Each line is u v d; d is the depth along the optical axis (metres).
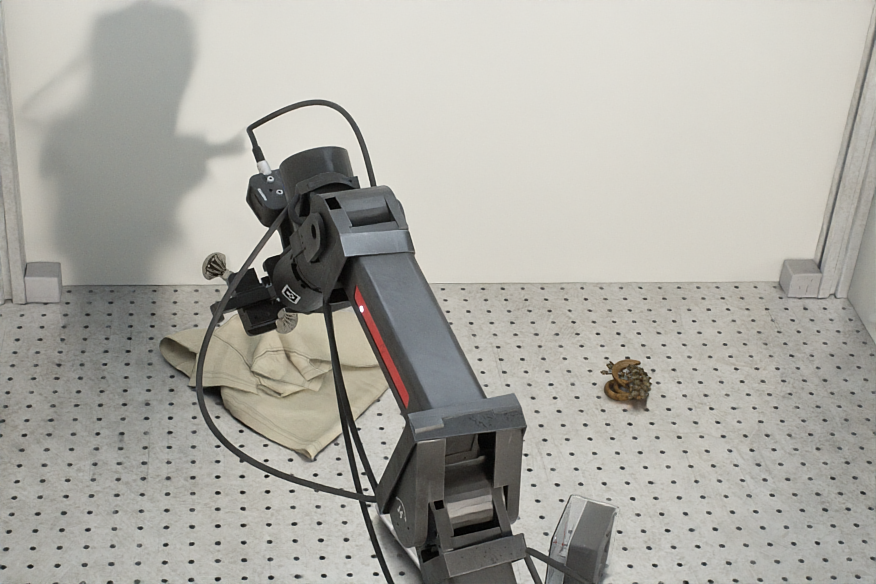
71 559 1.504
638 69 1.825
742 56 1.832
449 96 1.816
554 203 1.914
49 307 1.856
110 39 1.727
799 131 1.898
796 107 1.879
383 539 1.559
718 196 1.936
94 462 1.626
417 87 1.804
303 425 1.698
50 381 1.736
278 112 1.408
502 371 1.813
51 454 1.632
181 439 1.667
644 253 1.971
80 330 1.821
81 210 1.842
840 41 1.836
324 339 1.803
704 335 1.904
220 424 1.693
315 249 1.282
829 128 1.901
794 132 1.898
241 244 1.894
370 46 1.769
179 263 1.898
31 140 1.784
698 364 1.852
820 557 1.582
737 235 1.972
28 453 1.631
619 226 1.944
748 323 1.933
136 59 1.744
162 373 1.763
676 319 1.929
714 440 1.731
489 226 1.921
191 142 1.809
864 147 1.875
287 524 1.567
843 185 1.907
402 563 1.532
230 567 1.510
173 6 1.714
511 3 1.760
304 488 1.615
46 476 1.602
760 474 1.687
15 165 1.783
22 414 1.684
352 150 1.840
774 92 1.864
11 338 1.798
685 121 1.871
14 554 1.504
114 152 1.805
